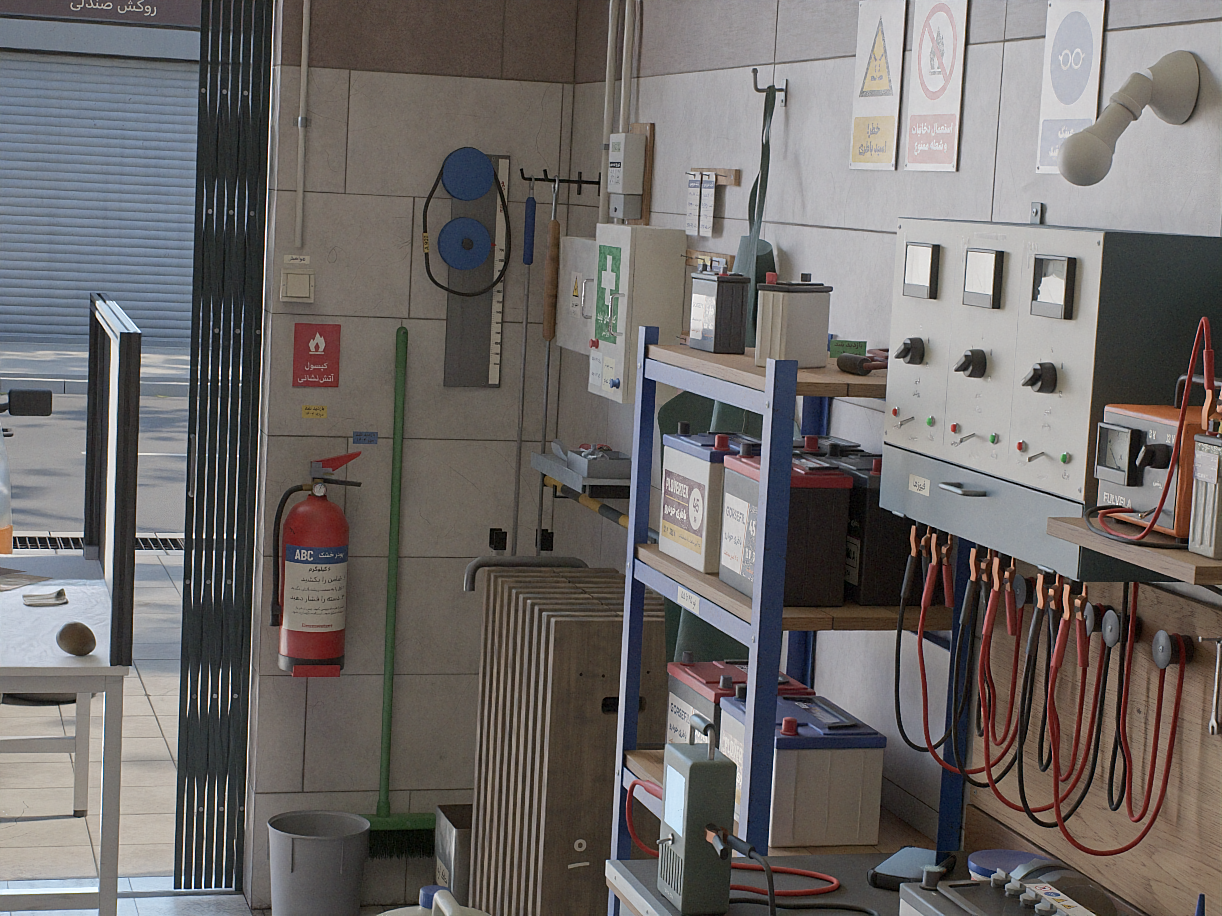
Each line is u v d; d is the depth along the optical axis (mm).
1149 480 2637
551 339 5554
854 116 4026
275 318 5666
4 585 6006
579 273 5344
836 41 4127
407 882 5933
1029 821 3321
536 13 5743
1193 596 2936
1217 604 2882
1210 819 2857
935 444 3219
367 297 5719
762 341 3645
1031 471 2939
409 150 5702
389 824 5834
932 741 3683
